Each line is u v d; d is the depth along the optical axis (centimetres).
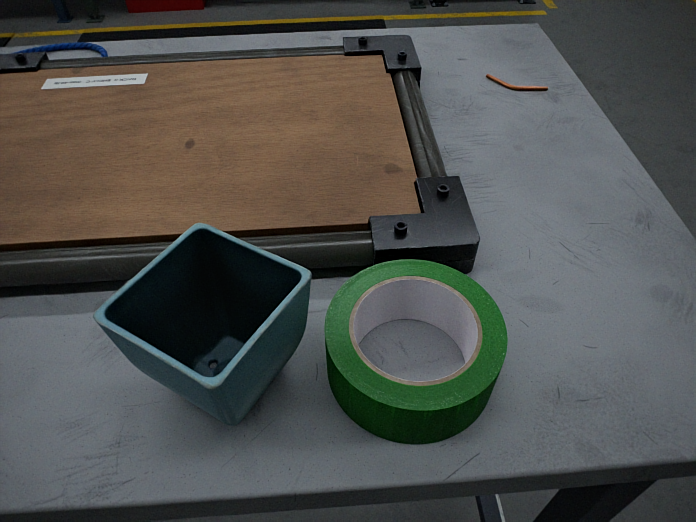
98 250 39.4
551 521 60.5
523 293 40.2
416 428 30.7
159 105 53.3
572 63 237.9
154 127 50.6
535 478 31.5
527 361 36.2
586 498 51.6
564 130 54.8
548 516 61.3
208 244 33.5
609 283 40.8
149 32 261.0
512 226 45.2
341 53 60.8
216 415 28.7
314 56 59.9
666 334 37.5
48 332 38.2
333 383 33.3
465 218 40.9
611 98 217.6
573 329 37.9
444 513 109.2
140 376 35.7
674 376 35.3
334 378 32.5
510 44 68.0
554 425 33.0
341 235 40.2
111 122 51.3
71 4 289.1
